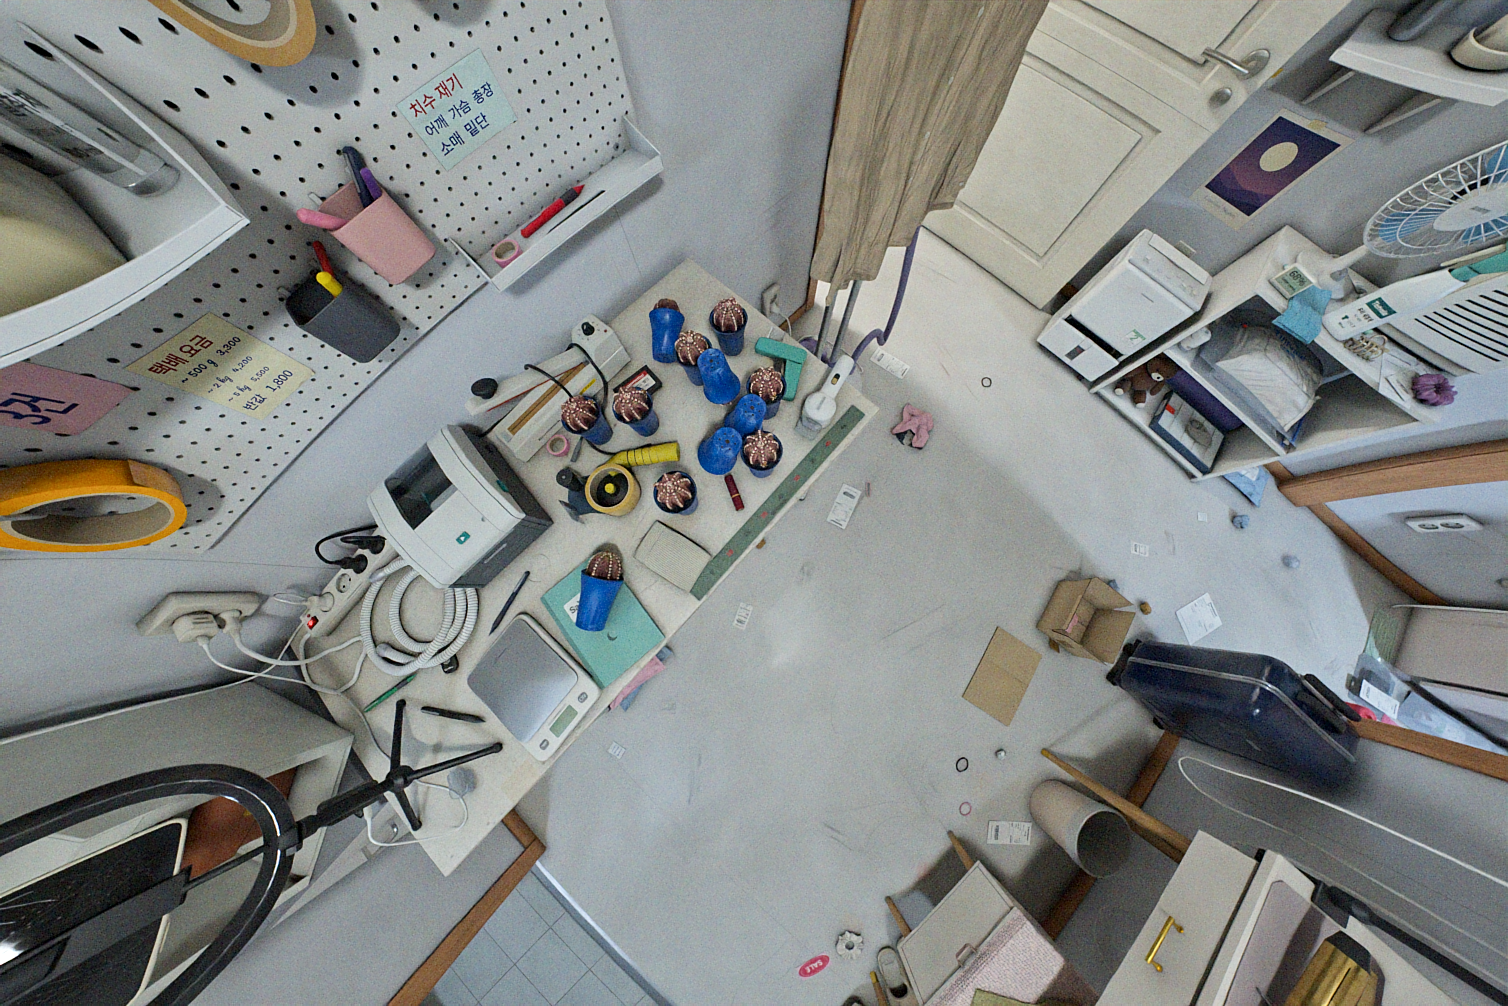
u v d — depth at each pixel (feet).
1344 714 2.705
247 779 1.212
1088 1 2.932
